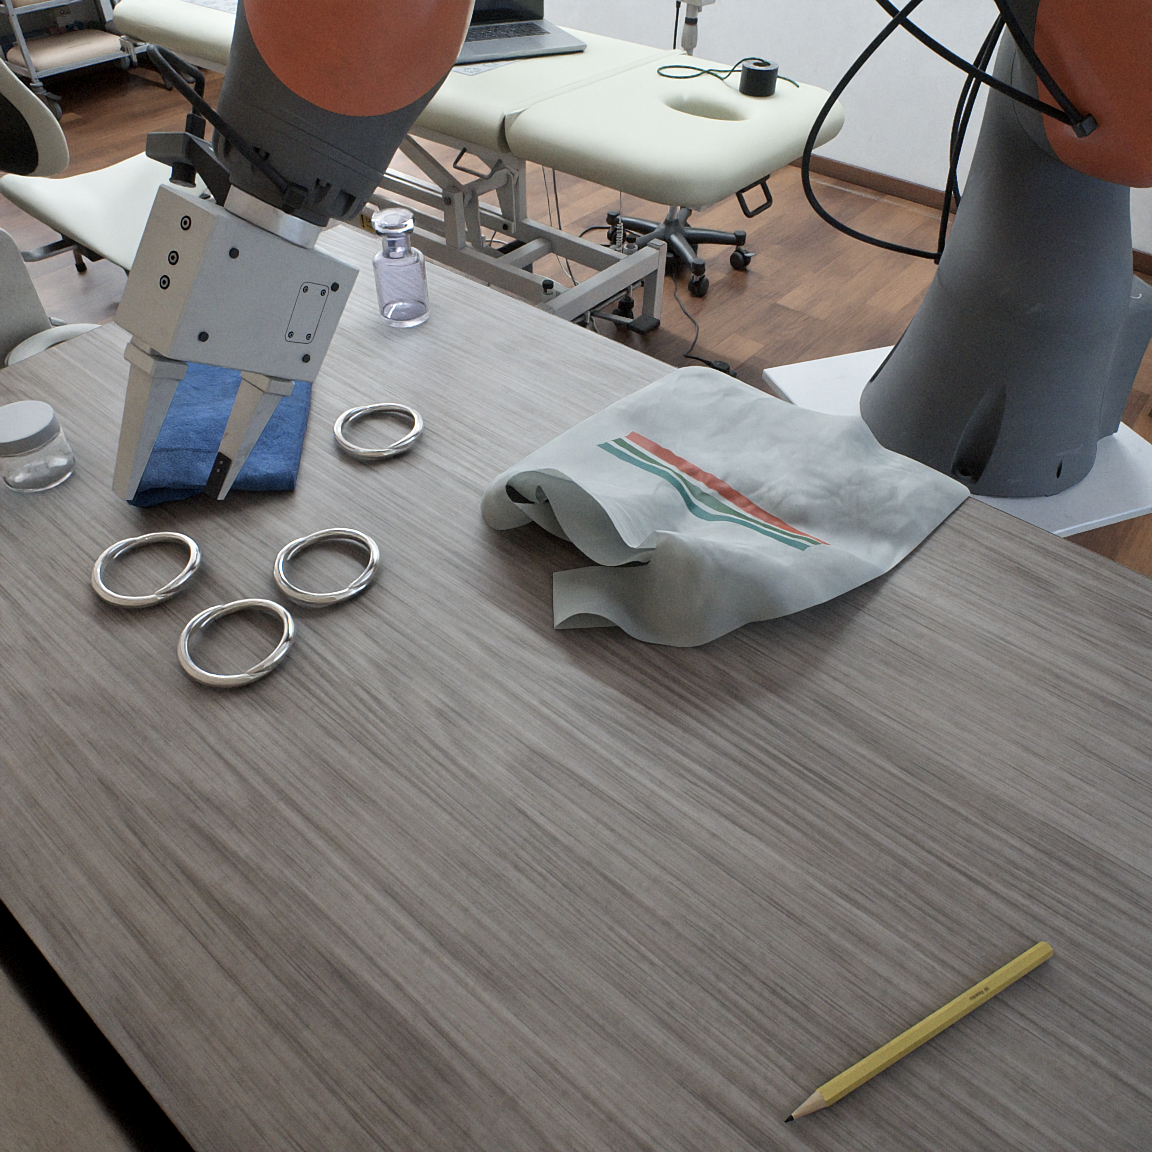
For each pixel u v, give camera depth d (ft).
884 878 1.508
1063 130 2.078
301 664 1.822
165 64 1.523
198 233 1.580
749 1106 1.255
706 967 1.398
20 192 4.877
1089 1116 1.244
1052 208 2.398
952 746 1.703
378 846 1.537
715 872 1.513
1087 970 1.396
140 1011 1.330
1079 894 1.489
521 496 2.214
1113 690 1.806
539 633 1.894
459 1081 1.273
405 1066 1.286
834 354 7.435
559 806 1.600
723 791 1.627
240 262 1.658
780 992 1.371
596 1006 1.352
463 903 1.467
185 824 1.558
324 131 1.589
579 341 2.750
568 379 2.596
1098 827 1.581
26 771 1.626
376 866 1.510
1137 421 6.833
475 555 2.061
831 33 9.409
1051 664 1.854
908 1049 1.294
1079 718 1.754
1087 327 2.422
